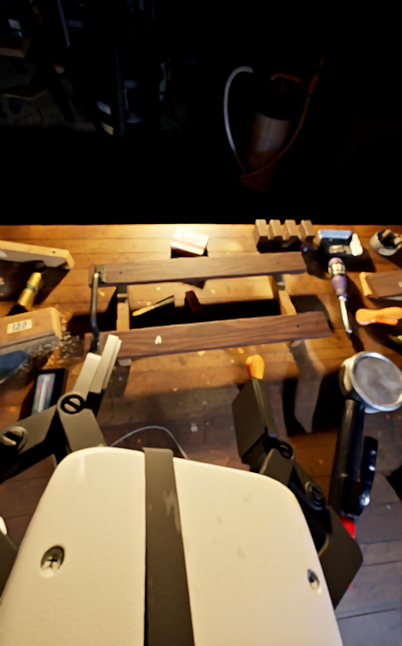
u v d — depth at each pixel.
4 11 2.135
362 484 0.383
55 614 0.065
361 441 0.453
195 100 2.606
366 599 0.387
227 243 0.675
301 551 0.097
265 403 0.157
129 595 0.070
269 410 0.154
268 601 0.081
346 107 1.878
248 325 0.516
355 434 0.453
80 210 1.845
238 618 0.075
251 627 0.075
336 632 0.085
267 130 1.663
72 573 0.070
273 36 1.994
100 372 0.128
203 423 0.473
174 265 0.566
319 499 0.131
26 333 0.485
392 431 0.497
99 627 0.065
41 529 0.076
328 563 0.113
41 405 0.445
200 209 1.956
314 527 0.127
